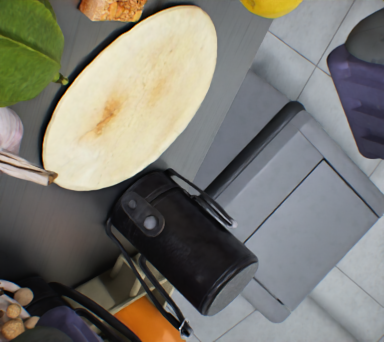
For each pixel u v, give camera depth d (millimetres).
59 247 584
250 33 576
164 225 573
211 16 508
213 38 516
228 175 1202
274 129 1207
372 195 1275
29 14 283
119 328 586
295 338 1550
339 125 1493
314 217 1249
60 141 455
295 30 1498
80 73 429
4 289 515
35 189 490
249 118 1232
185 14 466
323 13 1444
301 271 1266
